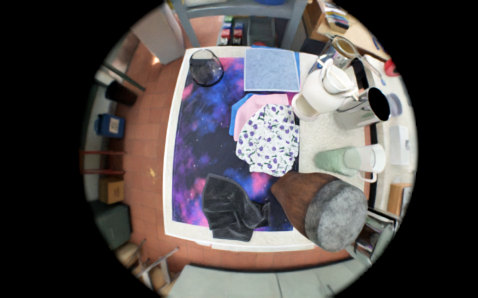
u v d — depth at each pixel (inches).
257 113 10.35
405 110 10.08
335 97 7.30
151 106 42.58
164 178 11.74
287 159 11.26
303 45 13.91
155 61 44.54
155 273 33.51
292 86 12.18
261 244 11.19
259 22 23.85
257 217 9.65
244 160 11.52
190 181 11.69
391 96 9.98
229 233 11.21
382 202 9.18
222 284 28.06
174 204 11.48
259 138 10.63
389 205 8.87
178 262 37.42
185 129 12.12
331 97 7.46
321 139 12.09
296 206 6.34
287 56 12.55
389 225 4.49
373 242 4.58
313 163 11.88
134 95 41.31
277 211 11.47
